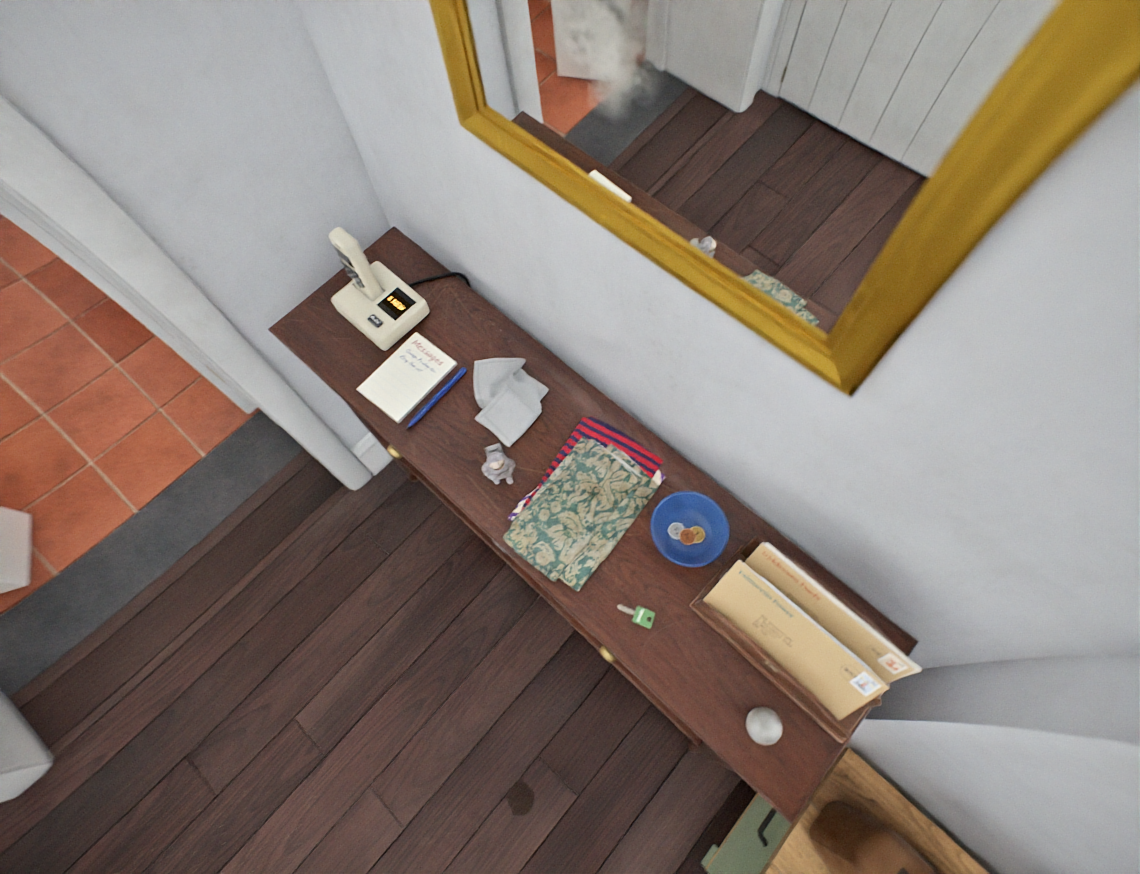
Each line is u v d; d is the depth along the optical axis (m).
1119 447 0.510
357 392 1.108
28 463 1.975
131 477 1.944
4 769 1.581
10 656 1.772
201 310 1.106
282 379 1.363
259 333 1.257
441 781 1.602
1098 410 0.497
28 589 1.834
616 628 0.943
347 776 1.617
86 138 0.860
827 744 0.876
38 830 1.627
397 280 1.142
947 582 0.805
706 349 0.806
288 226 1.152
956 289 0.499
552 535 0.972
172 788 1.631
